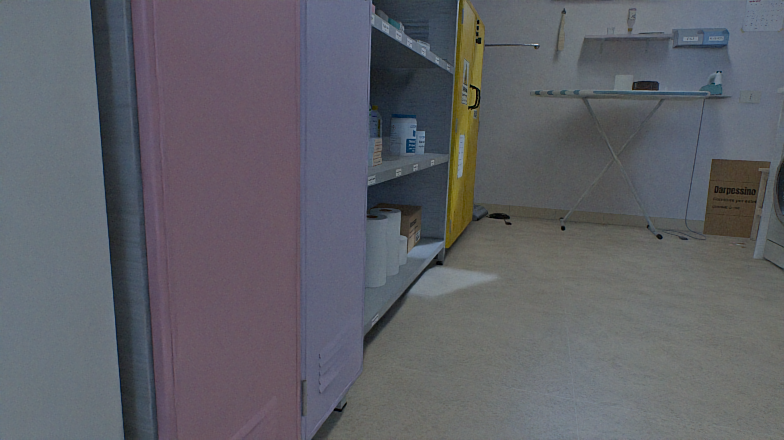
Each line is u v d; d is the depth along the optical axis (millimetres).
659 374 1336
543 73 3456
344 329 982
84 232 425
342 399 1110
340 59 849
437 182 2325
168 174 484
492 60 3541
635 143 3363
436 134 2287
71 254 415
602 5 3277
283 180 700
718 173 3218
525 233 3080
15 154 363
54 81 387
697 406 1185
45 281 395
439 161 2026
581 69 3381
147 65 447
